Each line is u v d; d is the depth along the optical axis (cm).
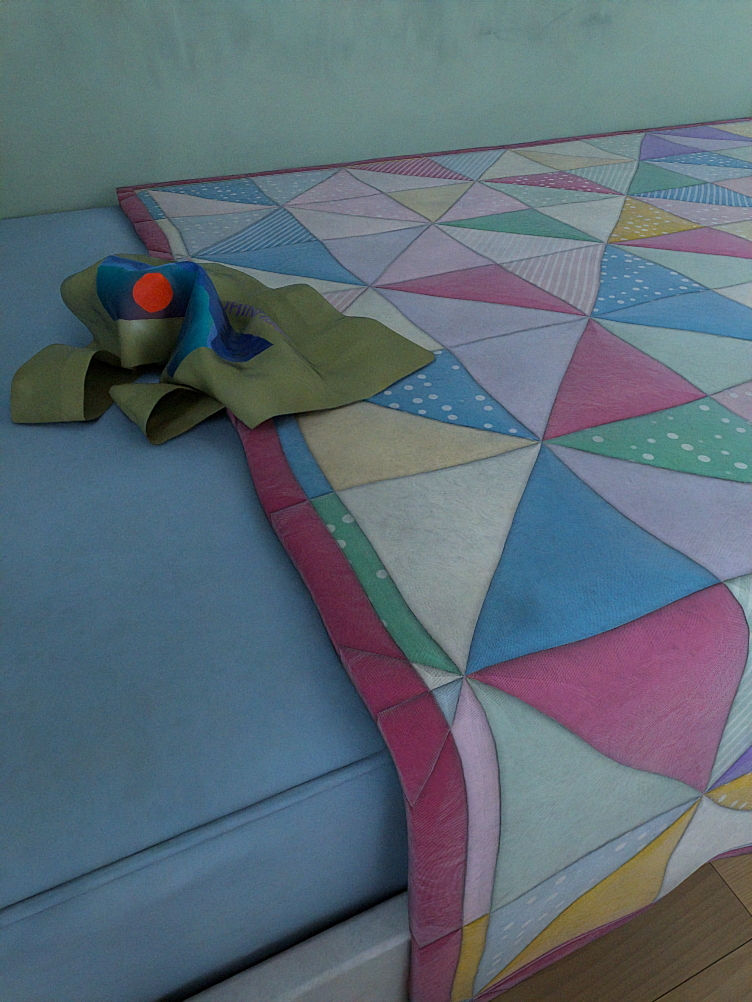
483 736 28.0
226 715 30.1
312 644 33.2
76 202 99.1
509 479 41.7
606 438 45.2
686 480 41.5
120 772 28.1
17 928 24.9
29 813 26.8
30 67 87.9
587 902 43.0
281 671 31.9
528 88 117.2
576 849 35.6
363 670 29.6
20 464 45.1
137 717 30.0
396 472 42.1
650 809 37.4
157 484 43.3
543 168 103.0
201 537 39.3
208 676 31.7
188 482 43.5
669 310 61.4
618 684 30.6
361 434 45.5
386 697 28.3
